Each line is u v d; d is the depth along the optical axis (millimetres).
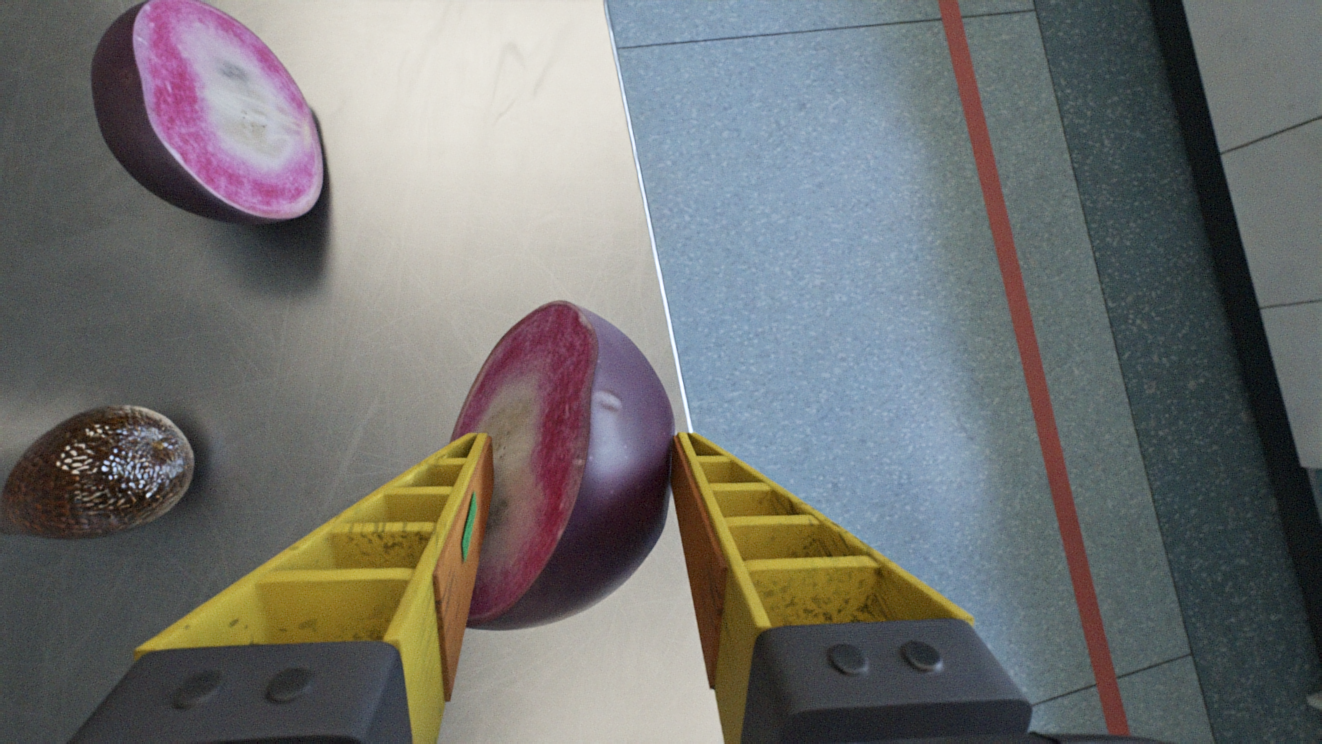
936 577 1271
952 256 1343
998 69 1406
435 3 290
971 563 1287
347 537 98
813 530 106
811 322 1273
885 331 1300
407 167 281
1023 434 1335
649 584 283
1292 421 1321
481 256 283
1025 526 1316
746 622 82
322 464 264
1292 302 1283
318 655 71
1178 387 1413
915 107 1360
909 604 89
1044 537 1322
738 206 1268
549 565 119
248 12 275
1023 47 1423
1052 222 1395
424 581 85
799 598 94
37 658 241
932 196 1348
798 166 1299
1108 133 1443
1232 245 1420
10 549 242
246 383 262
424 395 274
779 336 1258
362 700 66
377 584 86
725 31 1298
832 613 96
